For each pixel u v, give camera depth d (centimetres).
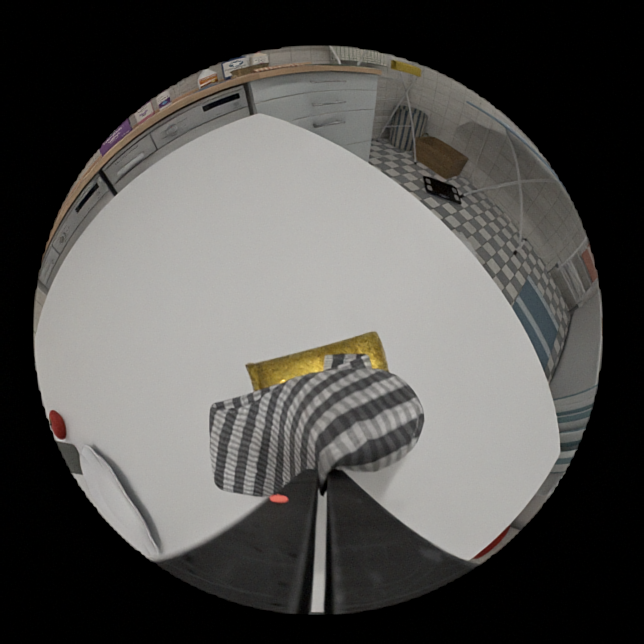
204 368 19.5
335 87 49.3
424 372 18.7
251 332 20.4
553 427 14.7
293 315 20.7
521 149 56.1
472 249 108.4
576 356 60.0
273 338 20.1
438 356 19.0
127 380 19.2
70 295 24.7
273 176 27.7
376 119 128.6
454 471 15.5
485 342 19.1
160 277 23.0
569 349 72.8
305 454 10.2
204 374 19.3
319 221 24.2
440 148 129.8
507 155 76.6
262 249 23.2
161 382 19.1
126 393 18.7
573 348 67.8
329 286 21.5
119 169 35.9
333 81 43.3
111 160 28.8
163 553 11.0
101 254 26.6
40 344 22.2
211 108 40.1
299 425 11.4
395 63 39.3
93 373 19.4
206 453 17.0
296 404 12.9
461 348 19.1
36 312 40.0
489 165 102.3
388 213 24.4
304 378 14.2
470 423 16.8
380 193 25.7
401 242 23.0
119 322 21.5
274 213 24.9
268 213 25.0
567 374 62.4
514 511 11.5
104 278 24.3
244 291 21.7
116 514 11.5
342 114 66.2
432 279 21.5
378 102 108.6
